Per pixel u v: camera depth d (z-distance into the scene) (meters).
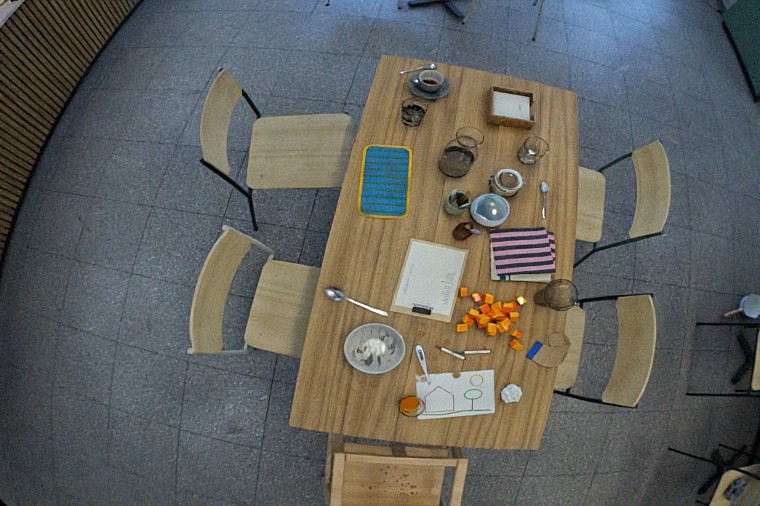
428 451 1.258
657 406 1.866
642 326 1.191
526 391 1.141
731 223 2.188
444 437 1.091
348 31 2.294
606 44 2.465
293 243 1.946
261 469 1.658
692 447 1.809
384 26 2.325
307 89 2.162
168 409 1.691
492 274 1.214
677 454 1.795
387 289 1.188
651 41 2.545
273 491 1.631
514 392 1.106
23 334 1.681
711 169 2.275
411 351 1.149
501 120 1.321
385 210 1.243
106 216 1.898
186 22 2.258
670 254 2.090
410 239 1.225
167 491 1.564
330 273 1.187
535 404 1.133
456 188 1.280
